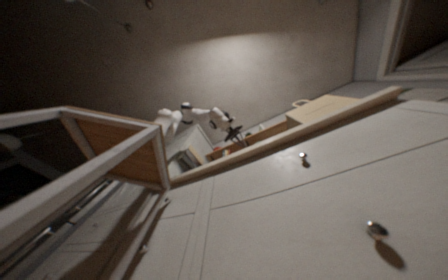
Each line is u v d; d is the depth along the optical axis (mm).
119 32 1273
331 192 234
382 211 170
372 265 136
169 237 349
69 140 2298
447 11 1052
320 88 1604
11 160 2330
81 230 718
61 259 524
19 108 1867
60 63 1454
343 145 307
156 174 467
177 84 1638
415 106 278
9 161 2302
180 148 1166
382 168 215
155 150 360
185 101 1785
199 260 253
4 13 1139
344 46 1299
